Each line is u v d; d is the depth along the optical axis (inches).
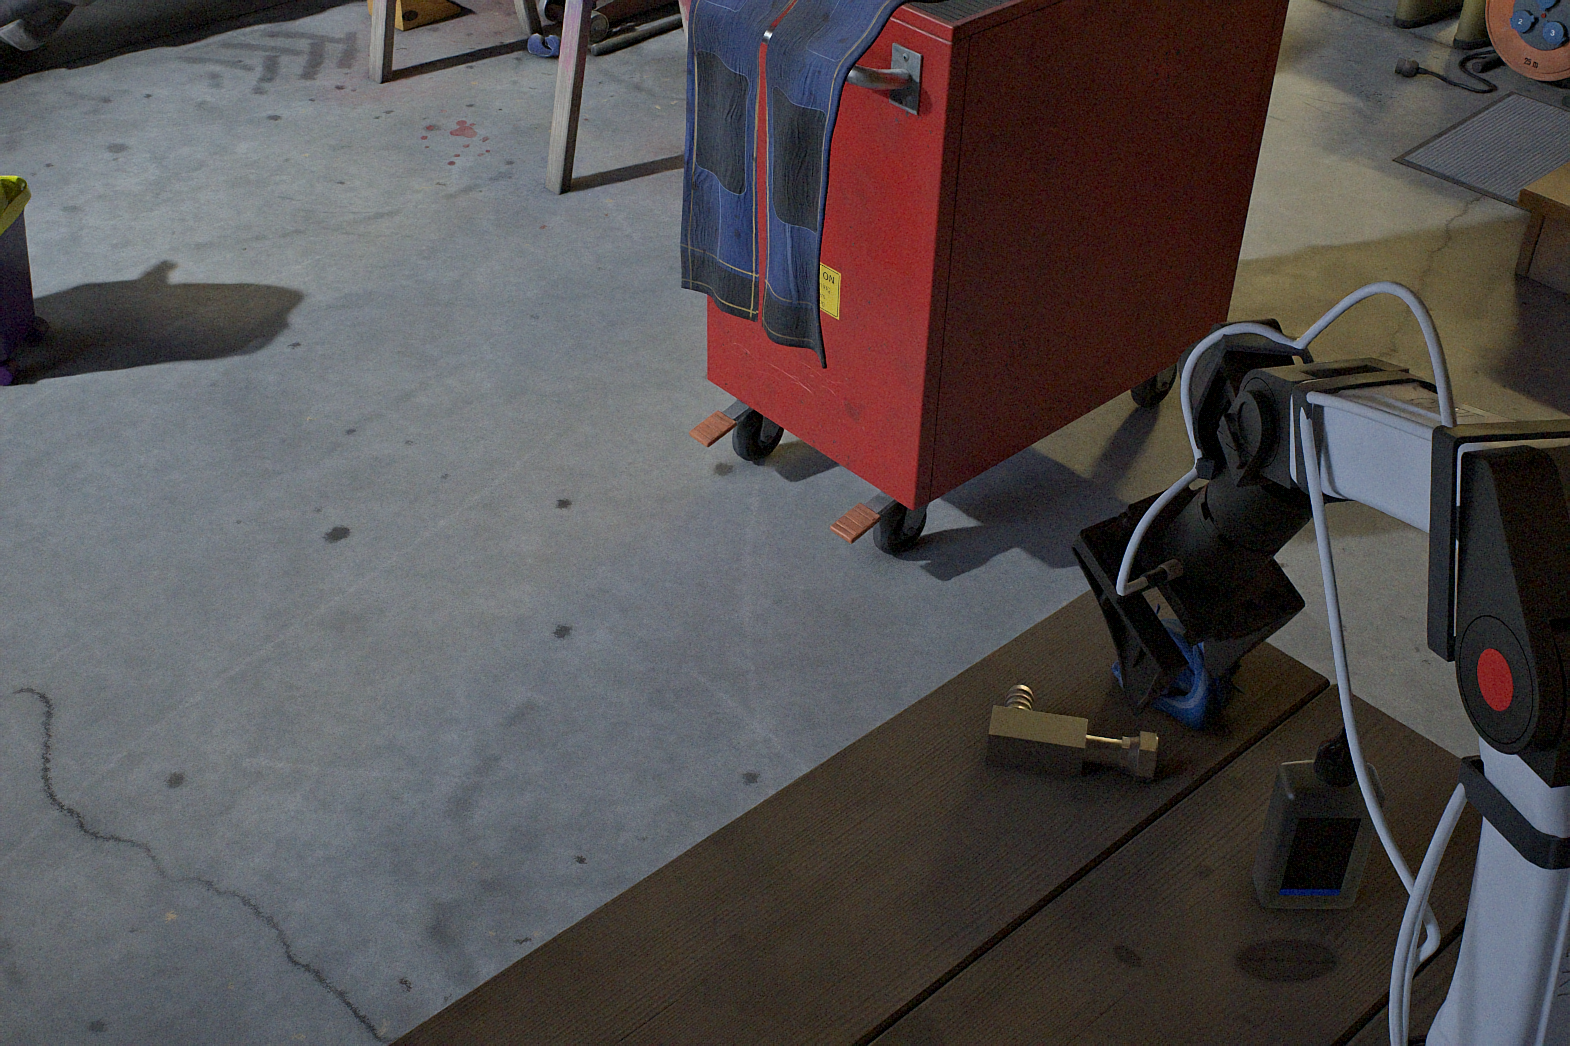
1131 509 45.21
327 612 106.79
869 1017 43.94
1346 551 113.66
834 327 105.39
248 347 128.72
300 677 102.42
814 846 48.15
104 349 128.04
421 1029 43.37
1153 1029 43.89
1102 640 54.87
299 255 138.89
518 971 44.75
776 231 99.34
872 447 107.22
